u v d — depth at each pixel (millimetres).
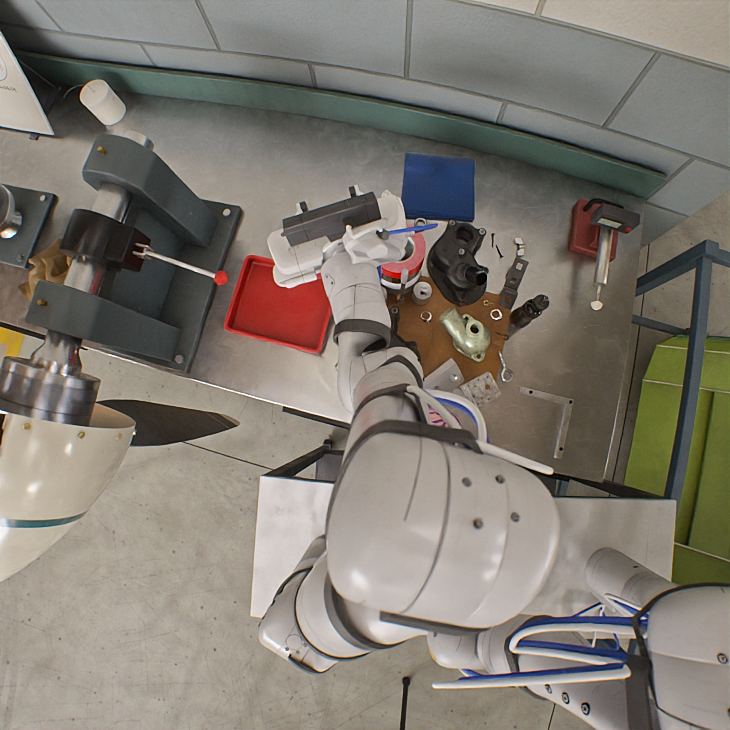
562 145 847
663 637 226
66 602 1608
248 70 867
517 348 877
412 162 922
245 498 1670
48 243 931
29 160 967
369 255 547
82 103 988
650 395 1534
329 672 1562
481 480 199
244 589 1616
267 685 1555
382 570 174
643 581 624
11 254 916
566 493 1654
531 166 937
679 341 1380
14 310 907
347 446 283
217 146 957
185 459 1695
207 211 851
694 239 1804
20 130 981
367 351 581
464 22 634
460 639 438
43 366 583
